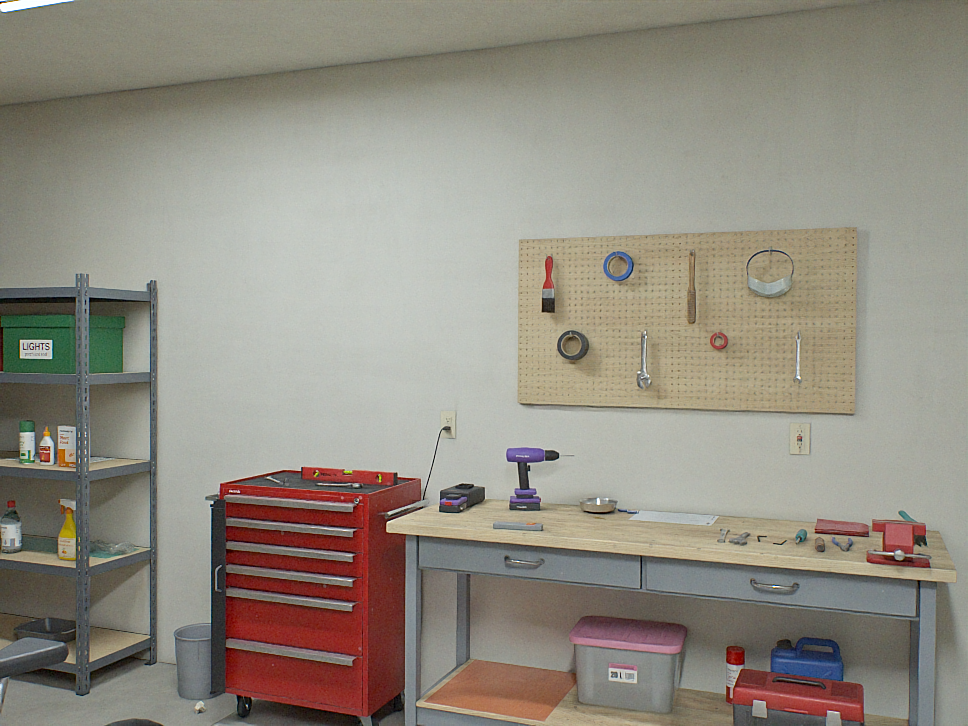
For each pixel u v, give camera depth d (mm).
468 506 3667
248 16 3496
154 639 4484
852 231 3328
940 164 3243
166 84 4423
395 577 3748
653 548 3002
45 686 4185
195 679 4029
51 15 3499
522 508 3603
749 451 3493
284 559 3673
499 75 3834
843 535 3168
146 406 4526
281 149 4224
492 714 3280
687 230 3565
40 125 4747
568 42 3725
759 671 3209
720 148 3515
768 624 3478
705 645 3564
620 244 3636
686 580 3021
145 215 4511
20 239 4808
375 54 3944
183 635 4182
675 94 3574
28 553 4362
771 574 2924
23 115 4788
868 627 3351
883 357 3319
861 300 3343
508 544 3244
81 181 4654
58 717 3840
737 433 3508
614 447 3682
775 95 3440
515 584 3843
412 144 3984
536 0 3314
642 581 3088
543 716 3260
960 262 3225
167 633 4501
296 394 4214
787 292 3412
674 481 3597
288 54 3952
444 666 3966
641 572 3123
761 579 2935
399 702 3896
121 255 4568
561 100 3739
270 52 3926
